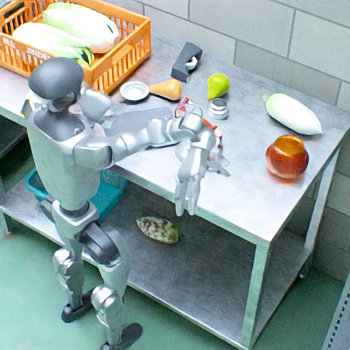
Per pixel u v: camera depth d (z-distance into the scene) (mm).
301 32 2122
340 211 2542
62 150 1748
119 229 2703
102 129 2110
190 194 1661
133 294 2737
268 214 1883
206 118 2158
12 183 3146
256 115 2174
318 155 2052
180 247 2648
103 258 2049
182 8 2344
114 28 2288
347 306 2072
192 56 2305
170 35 2462
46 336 2592
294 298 2742
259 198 1924
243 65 2353
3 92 2226
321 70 2173
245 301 2481
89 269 2817
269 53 2252
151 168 1997
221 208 1894
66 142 1744
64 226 2050
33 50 2151
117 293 2280
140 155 2033
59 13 2308
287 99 2112
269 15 2151
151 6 2423
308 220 2680
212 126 2085
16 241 2910
